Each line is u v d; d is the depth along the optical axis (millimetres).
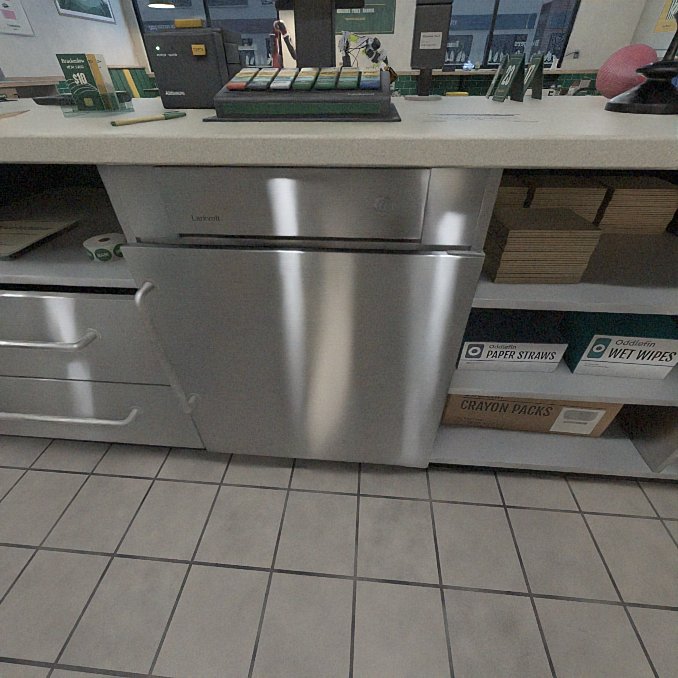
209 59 696
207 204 531
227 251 576
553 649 726
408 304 610
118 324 698
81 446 1128
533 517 939
